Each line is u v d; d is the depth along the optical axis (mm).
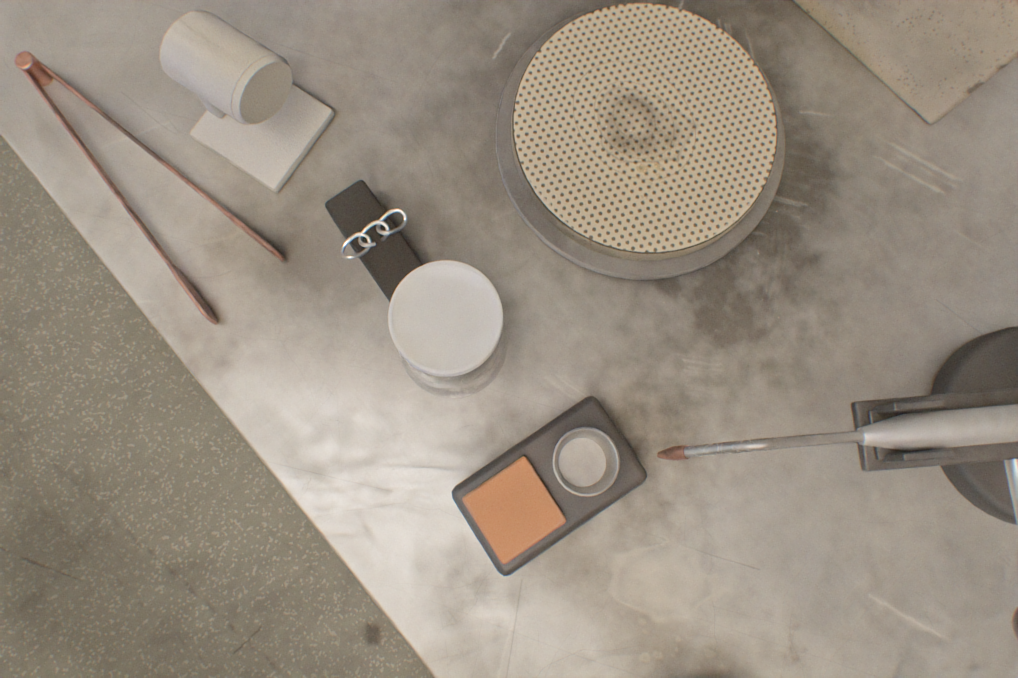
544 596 452
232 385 474
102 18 520
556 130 465
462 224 495
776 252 493
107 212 494
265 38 518
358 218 463
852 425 472
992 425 340
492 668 444
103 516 1333
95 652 1291
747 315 485
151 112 507
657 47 476
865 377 478
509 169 475
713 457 468
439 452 467
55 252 1421
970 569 457
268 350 478
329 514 460
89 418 1364
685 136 465
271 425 469
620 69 473
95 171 499
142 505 1337
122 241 491
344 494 462
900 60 489
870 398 476
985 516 463
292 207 496
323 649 1295
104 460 1351
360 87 512
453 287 399
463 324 395
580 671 444
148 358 1386
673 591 453
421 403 473
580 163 461
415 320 395
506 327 482
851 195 501
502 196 498
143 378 1379
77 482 1343
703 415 473
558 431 436
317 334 480
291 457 466
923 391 477
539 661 445
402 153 503
